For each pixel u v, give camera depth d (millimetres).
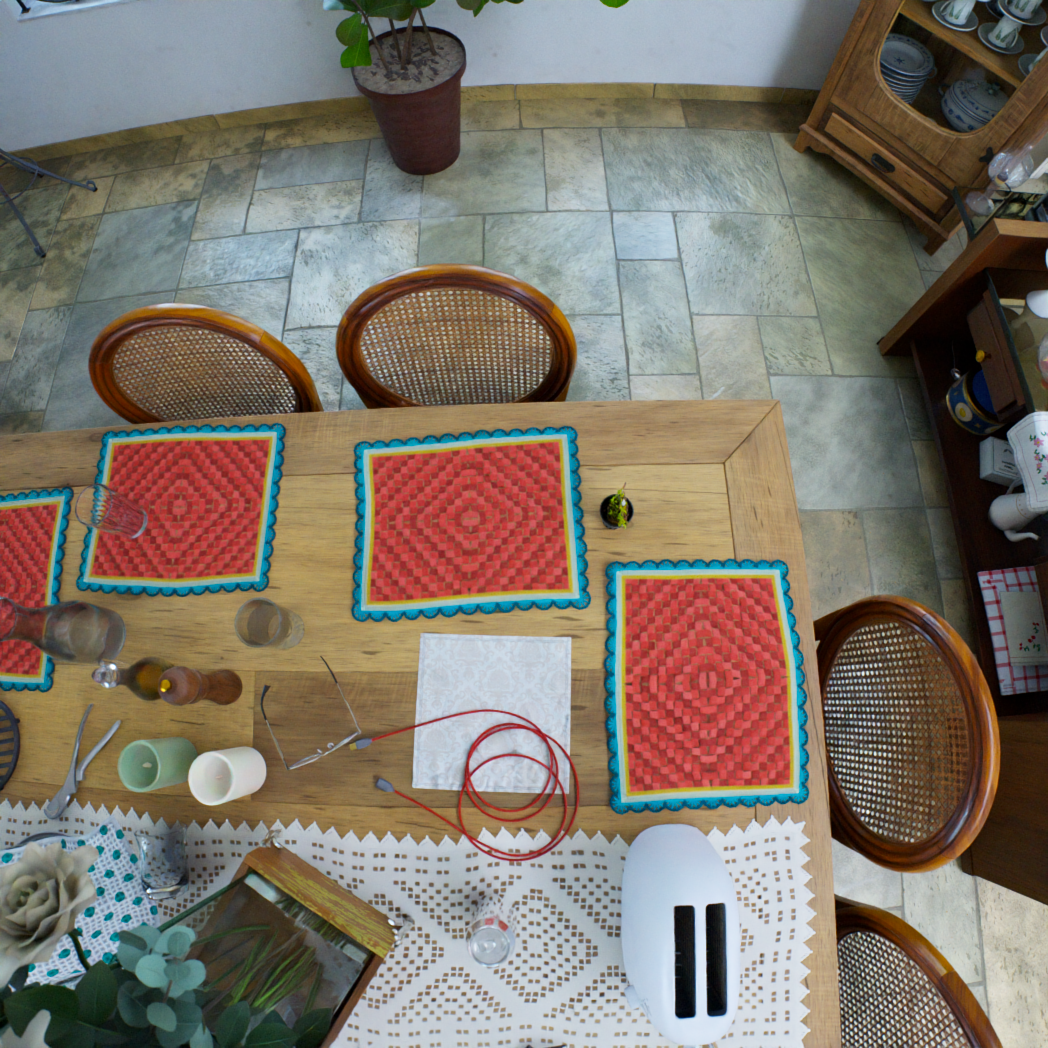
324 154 2254
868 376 1901
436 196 2160
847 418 1859
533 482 1010
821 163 2167
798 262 2031
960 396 1654
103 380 1049
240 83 2147
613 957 805
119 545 1004
